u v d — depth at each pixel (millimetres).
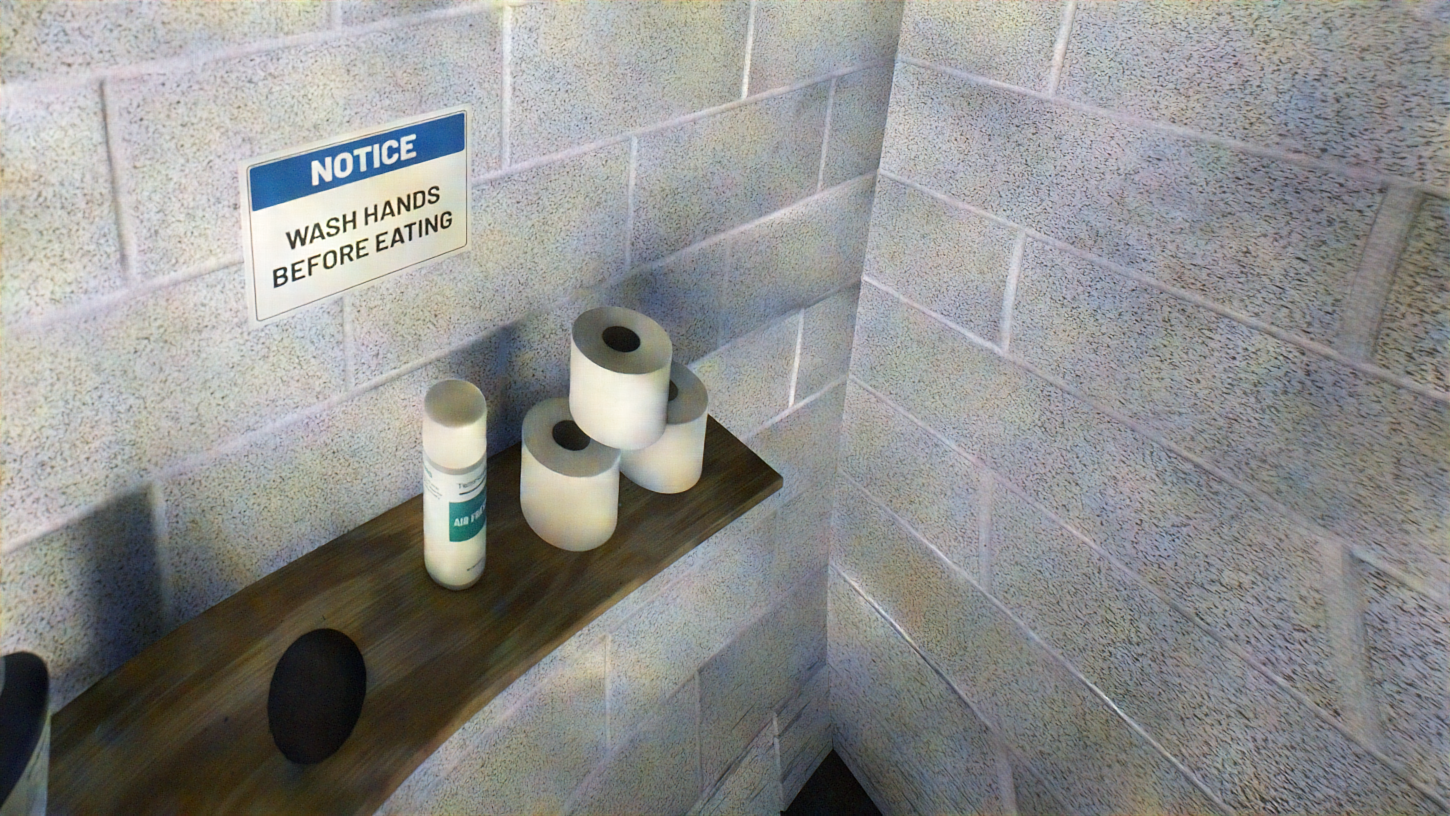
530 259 917
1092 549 1150
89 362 668
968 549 1275
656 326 891
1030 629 1242
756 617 1402
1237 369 995
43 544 686
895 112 1243
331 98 729
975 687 1333
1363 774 1062
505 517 877
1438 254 894
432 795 1030
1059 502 1160
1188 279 998
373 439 853
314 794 668
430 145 799
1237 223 960
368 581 810
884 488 1368
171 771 687
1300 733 1080
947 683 1368
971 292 1187
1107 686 1194
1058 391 1123
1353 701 1044
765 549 1369
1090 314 1073
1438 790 1032
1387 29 875
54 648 715
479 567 802
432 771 1023
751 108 1069
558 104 883
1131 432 1077
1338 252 924
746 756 1437
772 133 1107
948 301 1217
